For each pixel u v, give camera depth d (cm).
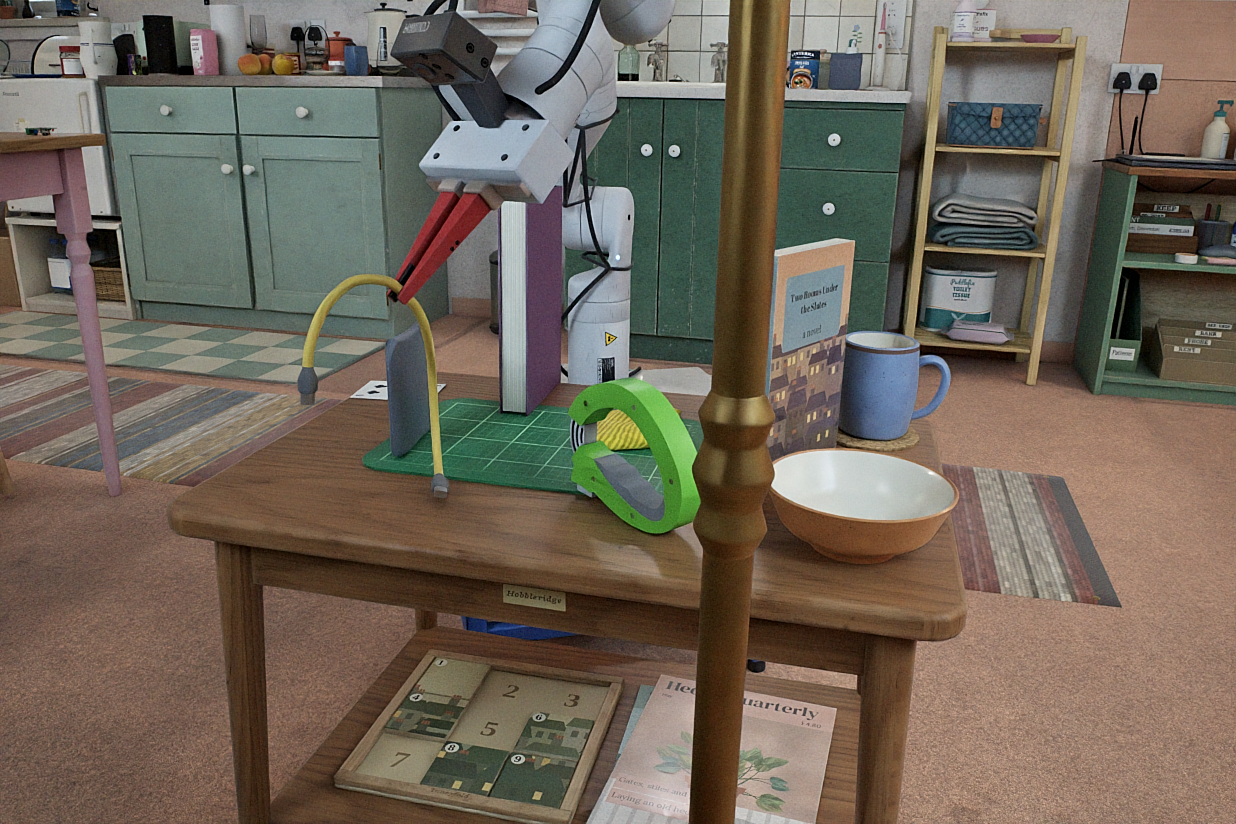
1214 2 287.2
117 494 209.1
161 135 339.3
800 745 103.1
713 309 307.9
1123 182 281.7
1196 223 303.5
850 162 283.8
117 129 343.2
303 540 75.8
